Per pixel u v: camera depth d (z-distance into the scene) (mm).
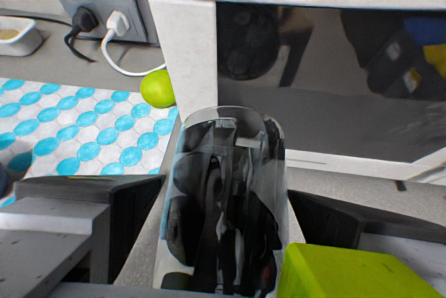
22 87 396
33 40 452
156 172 302
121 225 63
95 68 432
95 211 51
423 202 283
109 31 384
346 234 63
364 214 60
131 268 238
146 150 323
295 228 263
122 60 447
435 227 58
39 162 310
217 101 197
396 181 299
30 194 55
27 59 443
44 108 368
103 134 339
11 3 548
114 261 62
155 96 321
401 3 110
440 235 57
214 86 178
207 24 132
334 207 70
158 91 317
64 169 304
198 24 132
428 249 54
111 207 56
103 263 56
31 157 315
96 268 53
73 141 331
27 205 51
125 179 75
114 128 346
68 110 367
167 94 325
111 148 324
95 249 51
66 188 55
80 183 57
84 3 395
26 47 438
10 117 357
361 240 57
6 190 287
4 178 273
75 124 350
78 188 55
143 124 351
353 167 270
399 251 51
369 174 281
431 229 57
